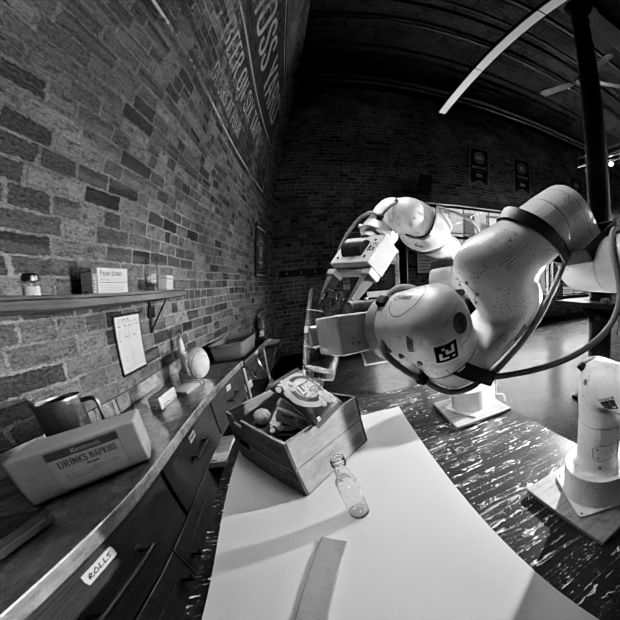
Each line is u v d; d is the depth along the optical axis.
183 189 0.540
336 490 0.413
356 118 3.808
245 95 0.916
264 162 2.220
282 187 3.199
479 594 0.249
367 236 0.445
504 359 0.301
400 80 3.330
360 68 3.023
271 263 3.281
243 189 1.710
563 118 5.905
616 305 0.284
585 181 8.234
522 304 0.290
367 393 2.807
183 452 0.249
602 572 0.286
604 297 2.535
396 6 1.771
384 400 0.884
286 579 0.149
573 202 0.308
